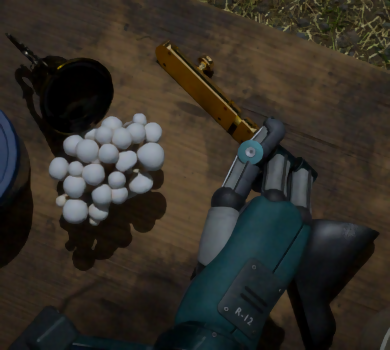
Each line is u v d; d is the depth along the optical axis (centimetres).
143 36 83.2
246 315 51.6
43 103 72.1
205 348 49.3
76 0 84.1
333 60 81.9
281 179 55.3
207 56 81.1
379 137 80.7
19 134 82.5
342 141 80.8
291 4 170.8
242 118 80.0
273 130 55.6
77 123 75.0
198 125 81.7
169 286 79.7
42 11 84.1
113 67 82.9
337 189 80.2
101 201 73.8
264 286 52.2
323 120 81.2
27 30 83.9
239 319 51.3
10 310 80.1
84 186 73.6
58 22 83.9
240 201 54.6
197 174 81.0
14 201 80.0
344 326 78.3
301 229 53.7
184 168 81.2
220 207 54.3
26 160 79.7
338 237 75.5
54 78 71.1
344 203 79.9
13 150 73.8
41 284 80.3
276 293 52.7
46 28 83.9
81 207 73.5
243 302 51.5
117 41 83.3
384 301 78.5
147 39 83.2
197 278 52.8
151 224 80.6
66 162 74.4
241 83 82.1
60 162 74.1
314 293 75.4
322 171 80.5
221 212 54.0
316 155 80.7
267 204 53.2
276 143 55.9
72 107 74.2
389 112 81.0
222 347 49.5
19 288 80.3
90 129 75.5
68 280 80.2
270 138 55.5
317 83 81.7
